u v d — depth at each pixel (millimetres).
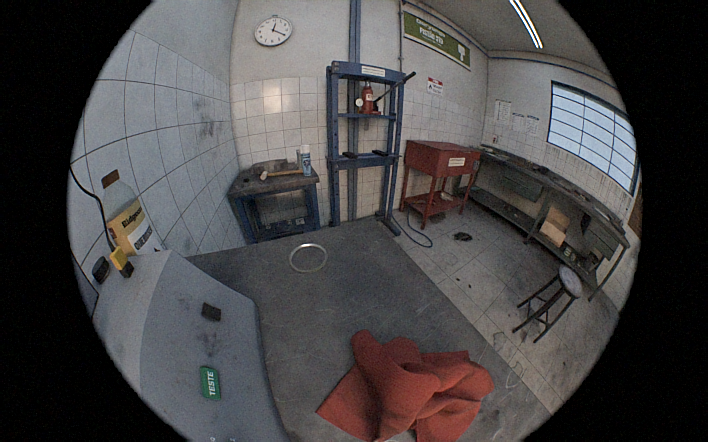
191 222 440
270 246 307
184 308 83
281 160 1262
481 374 74
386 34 1084
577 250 893
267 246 306
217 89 660
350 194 1780
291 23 776
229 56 719
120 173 109
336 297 221
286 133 1265
